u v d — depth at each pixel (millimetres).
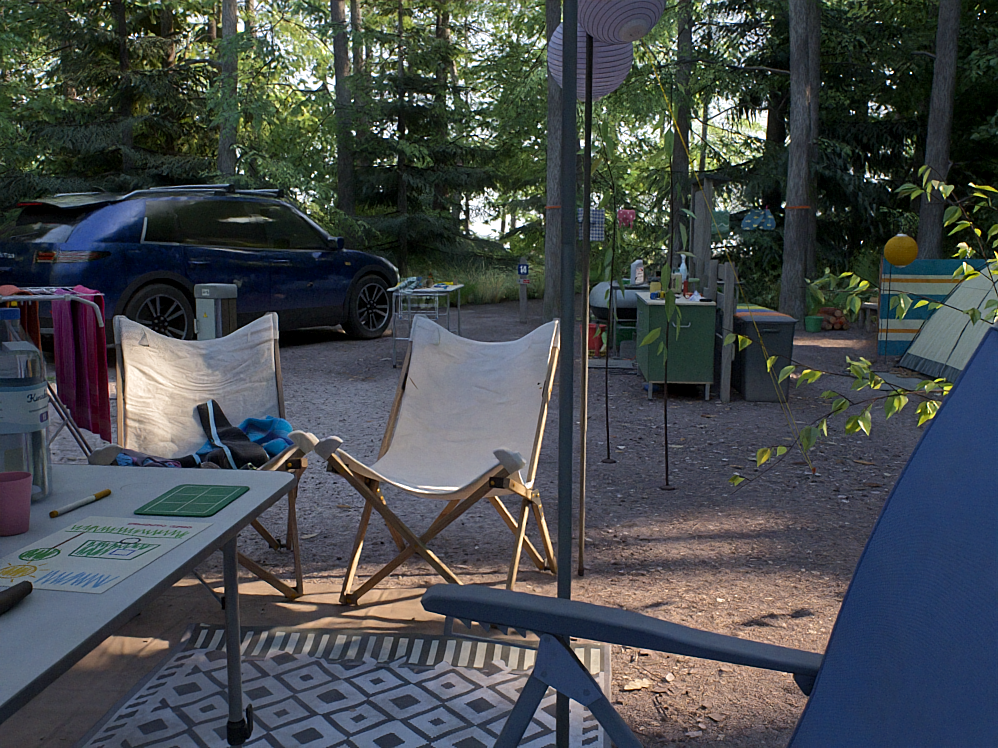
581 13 2739
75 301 3637
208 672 2441
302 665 2477
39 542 1357
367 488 2800
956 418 1026
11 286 3816
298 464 2886
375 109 15672
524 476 2969
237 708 1694
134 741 2105
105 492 1599
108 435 3790
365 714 2228
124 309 8039
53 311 3845
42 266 7756
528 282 12698
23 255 7874
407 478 3054
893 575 1035
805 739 1115
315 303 9810
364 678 2406
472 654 2533
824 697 1105
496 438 3111
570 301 1222
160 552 1316
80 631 1053
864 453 5013
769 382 6574
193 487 1652
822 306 13323
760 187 14150
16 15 15271
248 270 9043
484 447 3110
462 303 16577
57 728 2168
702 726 2190
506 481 2647
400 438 3170
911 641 972
